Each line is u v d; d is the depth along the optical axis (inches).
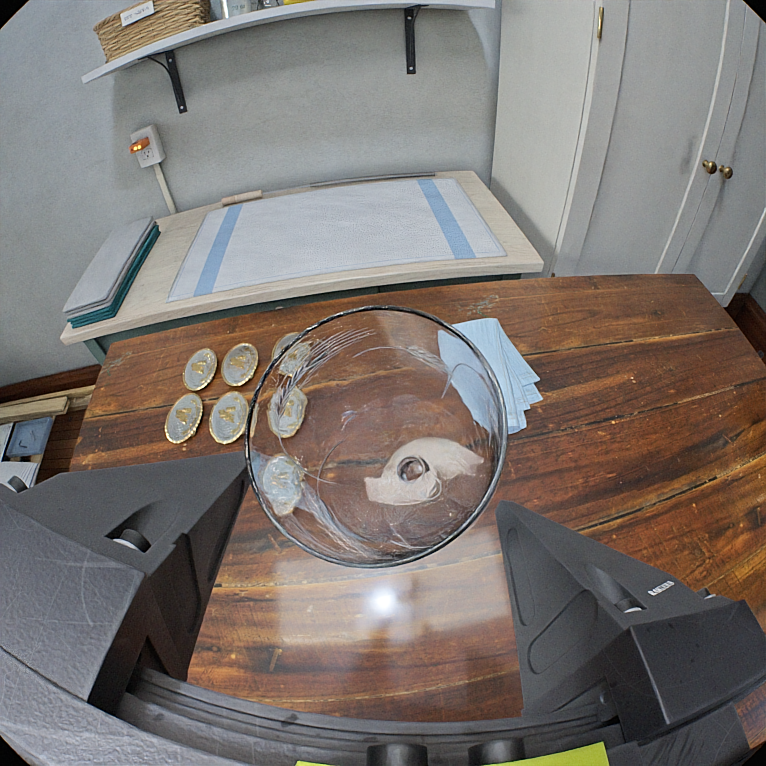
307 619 14.20
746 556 13.11
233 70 28.60
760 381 20.01
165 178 36.47
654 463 17.42
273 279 28.32
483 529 16.36
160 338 25.32
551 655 2.51
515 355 22.02
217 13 22.98
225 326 25.50
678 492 16.20
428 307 25.44
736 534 14.02
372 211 34.16
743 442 17.31
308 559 15.89
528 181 32.47
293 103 32.98
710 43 13.46
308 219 34.00
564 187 26.55
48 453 57.89
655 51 15.56
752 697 8.02
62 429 61.48
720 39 12.79
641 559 14.45
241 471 3.50
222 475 3.26
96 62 22.54
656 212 27.28
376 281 28.56
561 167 26.09
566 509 16.54
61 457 57.36
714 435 17.93
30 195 31.39
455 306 25.40
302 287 28.05
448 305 25.48
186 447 19.65
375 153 39.08
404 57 30.24
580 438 18.81
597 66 17.26
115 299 27.57
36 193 31.59
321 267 28.83
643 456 17.76
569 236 28.96
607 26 14.65
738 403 19.09
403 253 29.41
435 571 15.34
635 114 20.11
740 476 16.02
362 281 28.39
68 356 54.47
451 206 34.29
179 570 2.13
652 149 22.35
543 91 24.61
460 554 15.73
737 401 19.20
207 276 29.48
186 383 22.01
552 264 31.87
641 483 16.84
